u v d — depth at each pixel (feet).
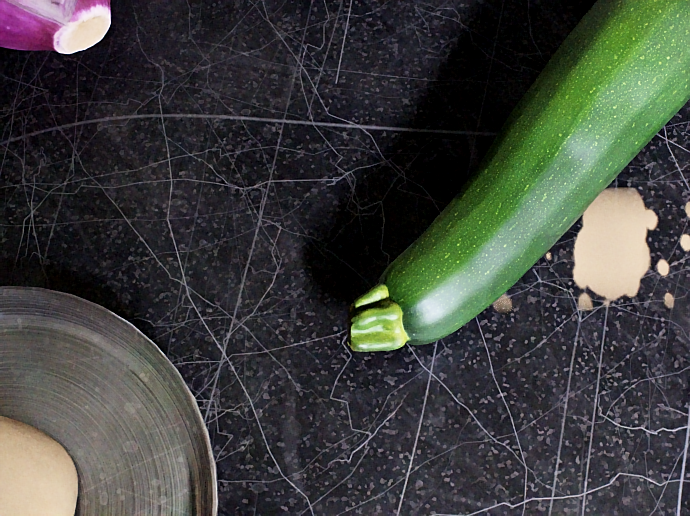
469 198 1.366
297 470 1.371
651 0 1.391
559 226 1.374
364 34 1.591
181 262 1.473
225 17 1.608
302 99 1.555
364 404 1.399
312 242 1.478
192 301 1.453
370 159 1.519
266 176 1.514
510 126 1.398
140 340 1.388
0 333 1.436
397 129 1.535
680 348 1.414
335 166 1.517
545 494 1.352
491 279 1.342
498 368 1.411
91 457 1.375
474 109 1.543
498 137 1.413
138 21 1.610
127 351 1.417
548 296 1.443
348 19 1.601
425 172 1.511
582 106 1.368
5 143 1.544
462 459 1.371
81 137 1.543
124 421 1.391
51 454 1.335
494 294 1.355
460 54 1.576
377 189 1.503
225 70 1.576
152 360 1.392
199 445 1.353
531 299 1.443
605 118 1.371
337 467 1.371
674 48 1.384
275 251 1.475
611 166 1.389
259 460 1.376
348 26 1.597
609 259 1.456
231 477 1.369
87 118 1.554
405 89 1.557
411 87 1.558
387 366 1.415
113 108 1.559
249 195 1.505
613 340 1.420
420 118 1.540
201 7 1.615
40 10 1.439
